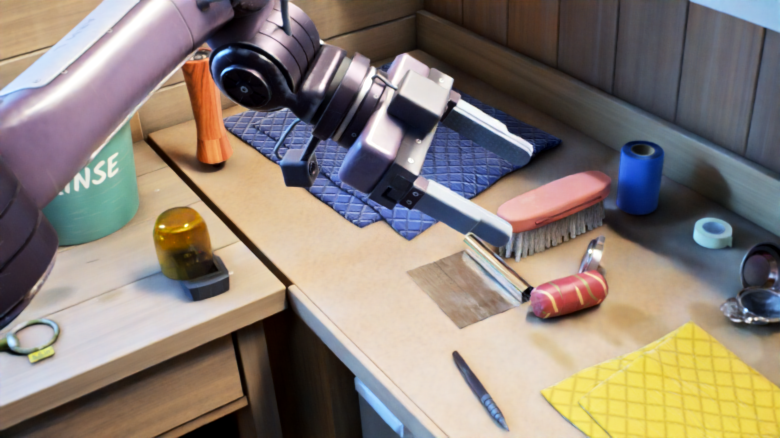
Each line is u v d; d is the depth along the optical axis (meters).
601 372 1.087
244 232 1.401
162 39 0.511
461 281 1.264
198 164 1.595
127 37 0.490
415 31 1.975
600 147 1.574
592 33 1.540
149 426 1.290
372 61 1.945
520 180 1.492
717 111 1.364
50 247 0.406
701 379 1.060
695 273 1.252
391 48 1.959
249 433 1.463
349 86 0.627
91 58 0.467
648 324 1.165
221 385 1.336
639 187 1.354
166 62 0.515
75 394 1.149
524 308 1.208
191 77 1.459
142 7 0.509
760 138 1.310
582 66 1.591
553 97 1.655
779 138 1.280
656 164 1.335
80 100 0.453
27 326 1.224
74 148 0.449
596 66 1.561
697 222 1.325
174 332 1.201
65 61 0.459
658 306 1.195
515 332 1.168
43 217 0.416
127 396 1.243
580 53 1.584
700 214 1.378
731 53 1.301
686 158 1.424
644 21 1.428
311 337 1.392
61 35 1.531
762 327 1.145
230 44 0.614
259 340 1.340
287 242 1.371
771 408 1.009
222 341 1.299
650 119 1.465
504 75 1.759
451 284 1.259
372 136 0.619
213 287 1.254
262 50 0.609
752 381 1.049
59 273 1.330
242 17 0.602
